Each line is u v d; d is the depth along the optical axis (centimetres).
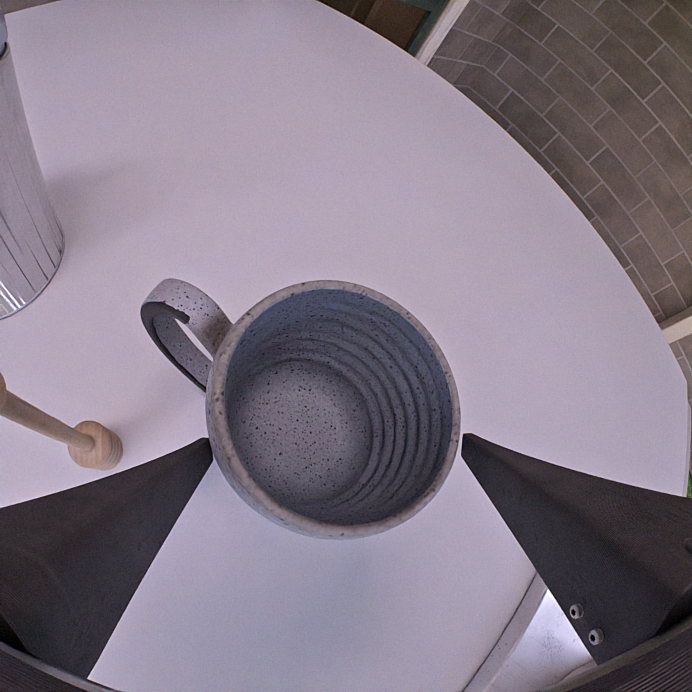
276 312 12.3
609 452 28.1
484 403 23.5
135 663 10.1
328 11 49.6
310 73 33.3
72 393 13.9
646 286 178.4
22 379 12.8
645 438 32.6
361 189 27.2
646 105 115.6
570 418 27.1
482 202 34.5
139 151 20.4
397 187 29.2
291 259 21.7
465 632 16.5
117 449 13.3
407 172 30.9
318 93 31.7
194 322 9.7
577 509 5.3
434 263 26.9
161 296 9.6
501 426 23.3
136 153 20.2
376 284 23.6
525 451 23.4
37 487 11.5
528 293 31.1
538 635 16.2
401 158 31.7
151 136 21.3
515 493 7.6
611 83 122.1
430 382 13.5
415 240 27.1
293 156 25.8
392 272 24.7
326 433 17.7
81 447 10.4
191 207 20.3
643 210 154.4
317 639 13.8
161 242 18.6
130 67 23.6
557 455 24.7
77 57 21.7
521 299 30.2
